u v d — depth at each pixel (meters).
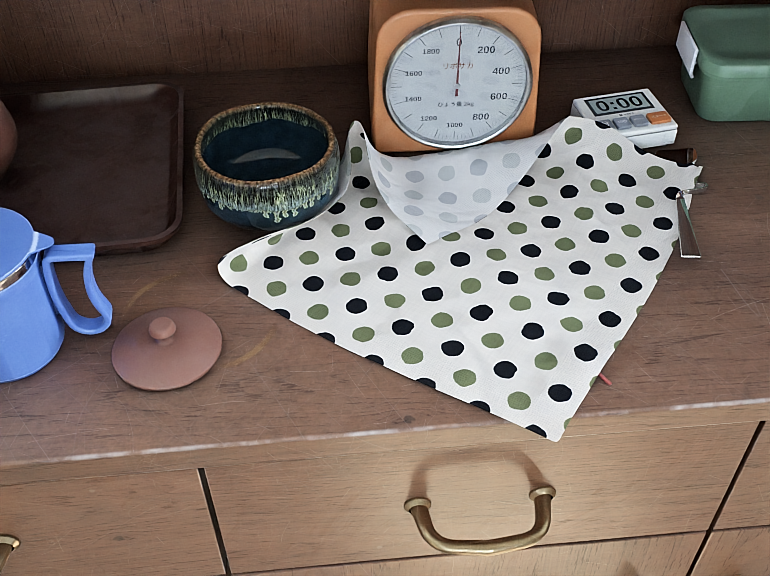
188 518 0.698
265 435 0.624
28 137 0.867
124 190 0.809
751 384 0.653
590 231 0.767
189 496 0.677
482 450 0.672
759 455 0.713
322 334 0.689
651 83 0.934
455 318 0.699
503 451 0.675
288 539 0.735
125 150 0.852
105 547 0.716
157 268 0.744
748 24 0.881
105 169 0.831
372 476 0.682
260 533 0.724
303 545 0.744
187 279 0.734
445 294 0.717
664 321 0.698
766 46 0.851
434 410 0.639
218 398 0.648
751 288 0.722
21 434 0.627
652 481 0.726
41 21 0.898
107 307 0.668
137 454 0.617
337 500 0.701
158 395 0.650
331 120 0.892
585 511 0.749
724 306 0.708
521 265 0.737
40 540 0.700
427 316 0.700
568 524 0.762
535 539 0.690
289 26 0.927
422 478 0.691
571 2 0.939
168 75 0.952
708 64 0.837
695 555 0.836
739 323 0.696
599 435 0.672
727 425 0.679
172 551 0.731
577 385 0.650
